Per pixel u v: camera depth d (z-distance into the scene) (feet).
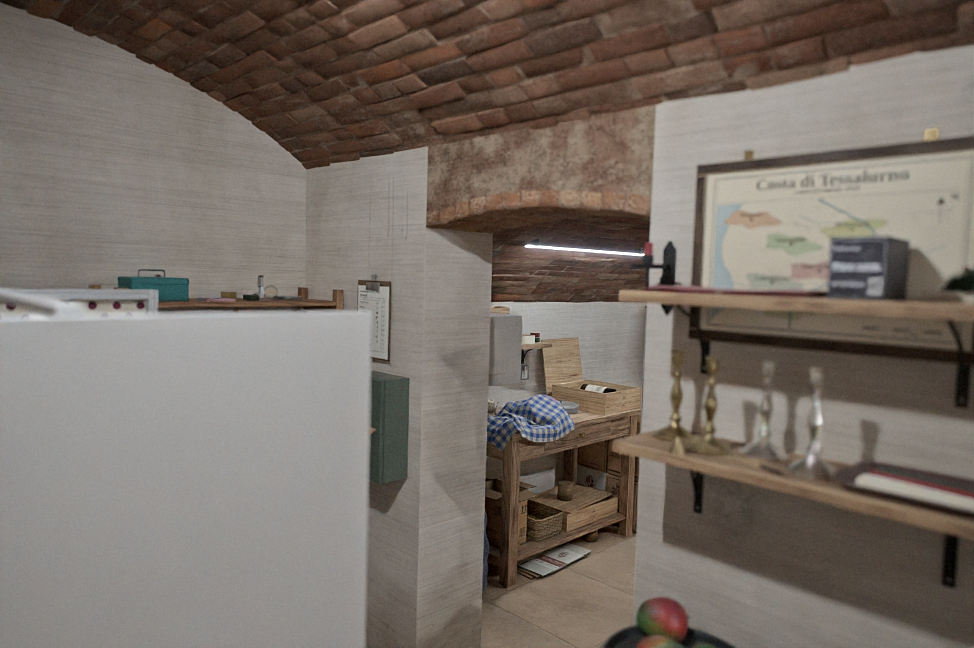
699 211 5.599
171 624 3.603
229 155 9.399
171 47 8.037
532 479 14.354
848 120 4.859
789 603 5.241
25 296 3.903
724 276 5.486
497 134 7.343
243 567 3.854
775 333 5.206
